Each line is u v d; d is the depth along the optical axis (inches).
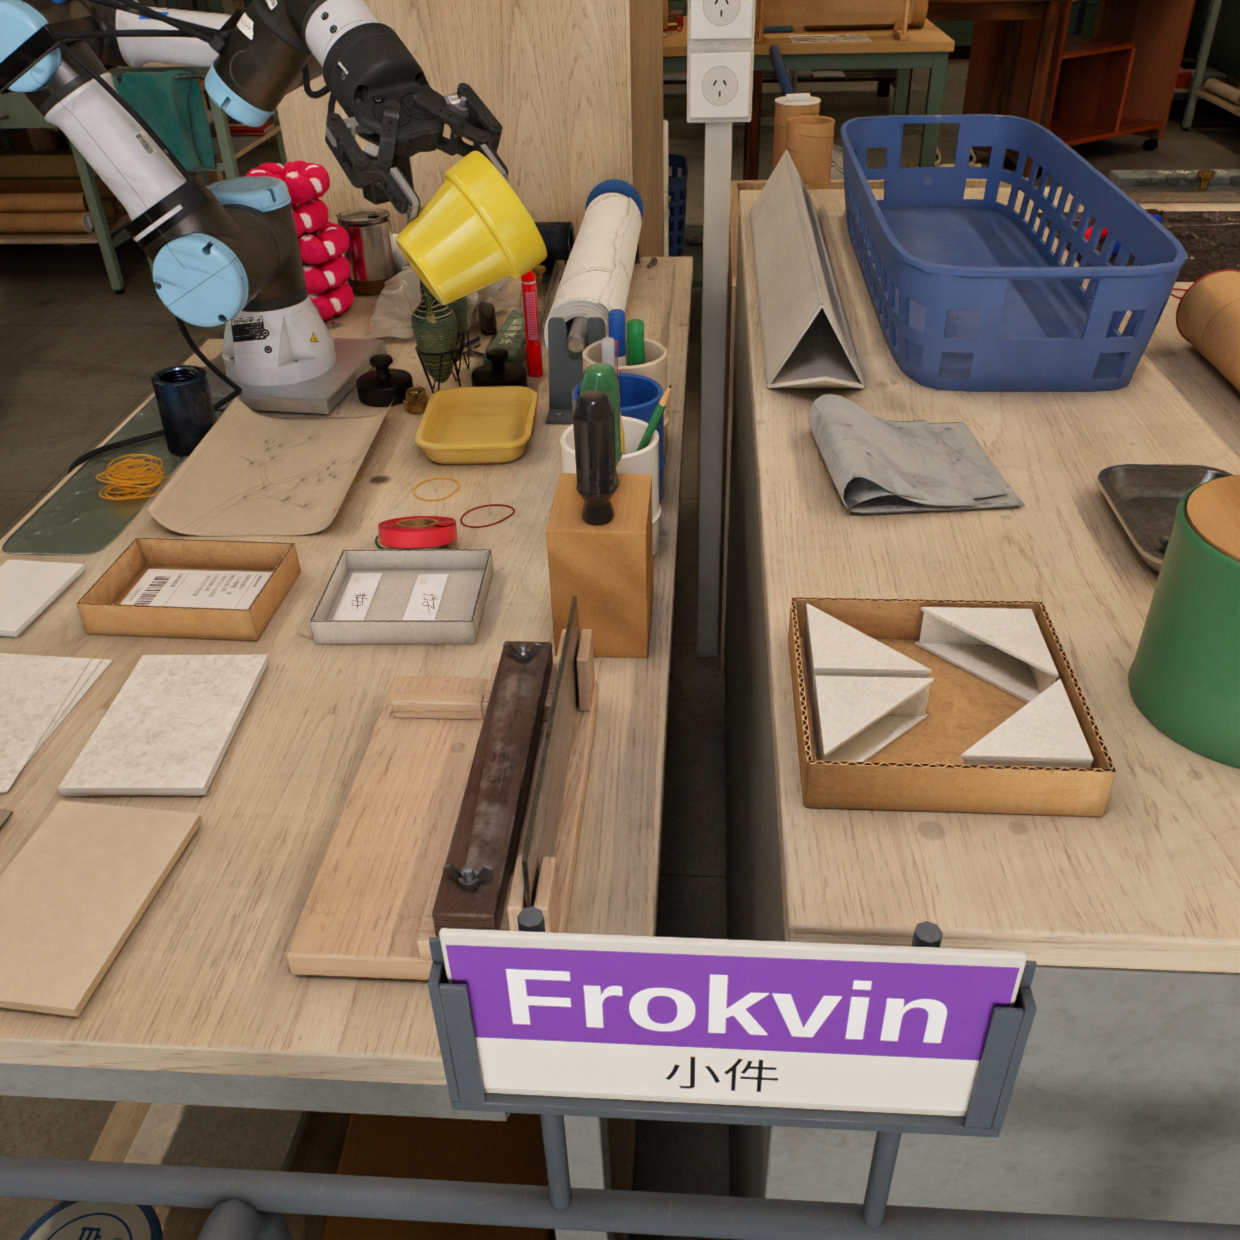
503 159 67.23
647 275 64.10
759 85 176.05
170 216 42.09
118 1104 46.85
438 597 36.42
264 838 27.87
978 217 54.91
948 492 31.40
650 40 83.72
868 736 22.99
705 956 15.02
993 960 14.68
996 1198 23.76
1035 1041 20.65
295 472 44.52
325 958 23.86
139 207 42.25
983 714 23.63
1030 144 52.96
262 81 39.24
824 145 64.11
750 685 36.13
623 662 33.55
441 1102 28.38
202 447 44.52
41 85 39.65
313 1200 20.05
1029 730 21.56
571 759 28.78
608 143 66.29
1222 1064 20.65
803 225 44.35
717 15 59.11
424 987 24.07
